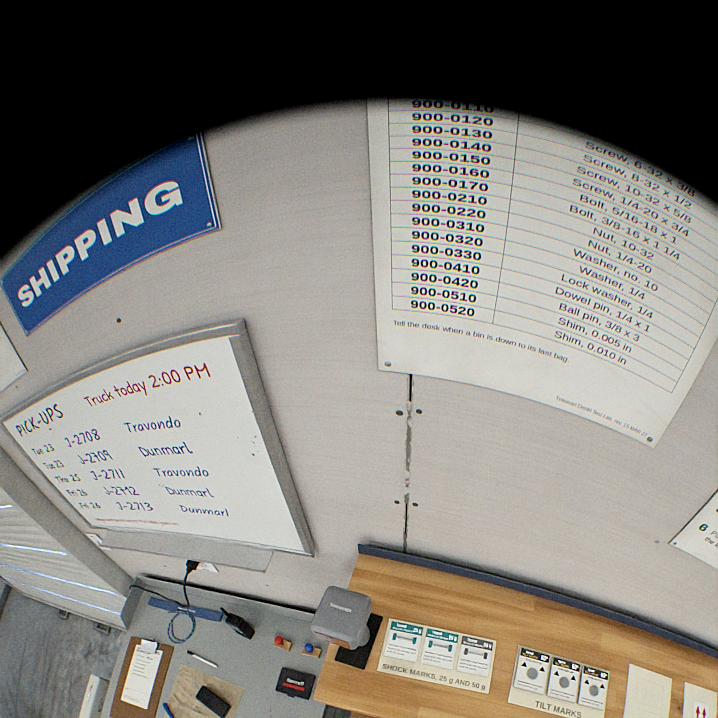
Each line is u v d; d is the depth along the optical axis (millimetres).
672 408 267
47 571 1417
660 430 306
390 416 440
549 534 583
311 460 558
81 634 2243
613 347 236
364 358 352
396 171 90
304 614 1207
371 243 191
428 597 738
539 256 165
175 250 162
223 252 187
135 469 605
